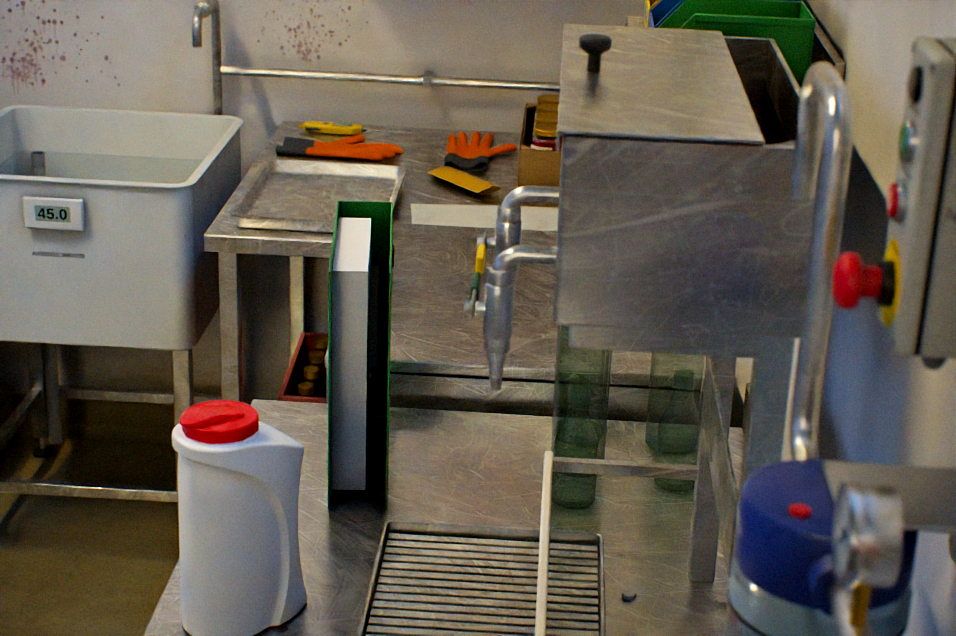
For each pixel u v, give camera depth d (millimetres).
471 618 1767
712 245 1335
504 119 3840
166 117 3771
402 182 3301
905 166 1104
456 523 1938
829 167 1164
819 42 1835
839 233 1184
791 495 1108
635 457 2225
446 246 2835
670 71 1522
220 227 3081
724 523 1544
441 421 2310
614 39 1651
